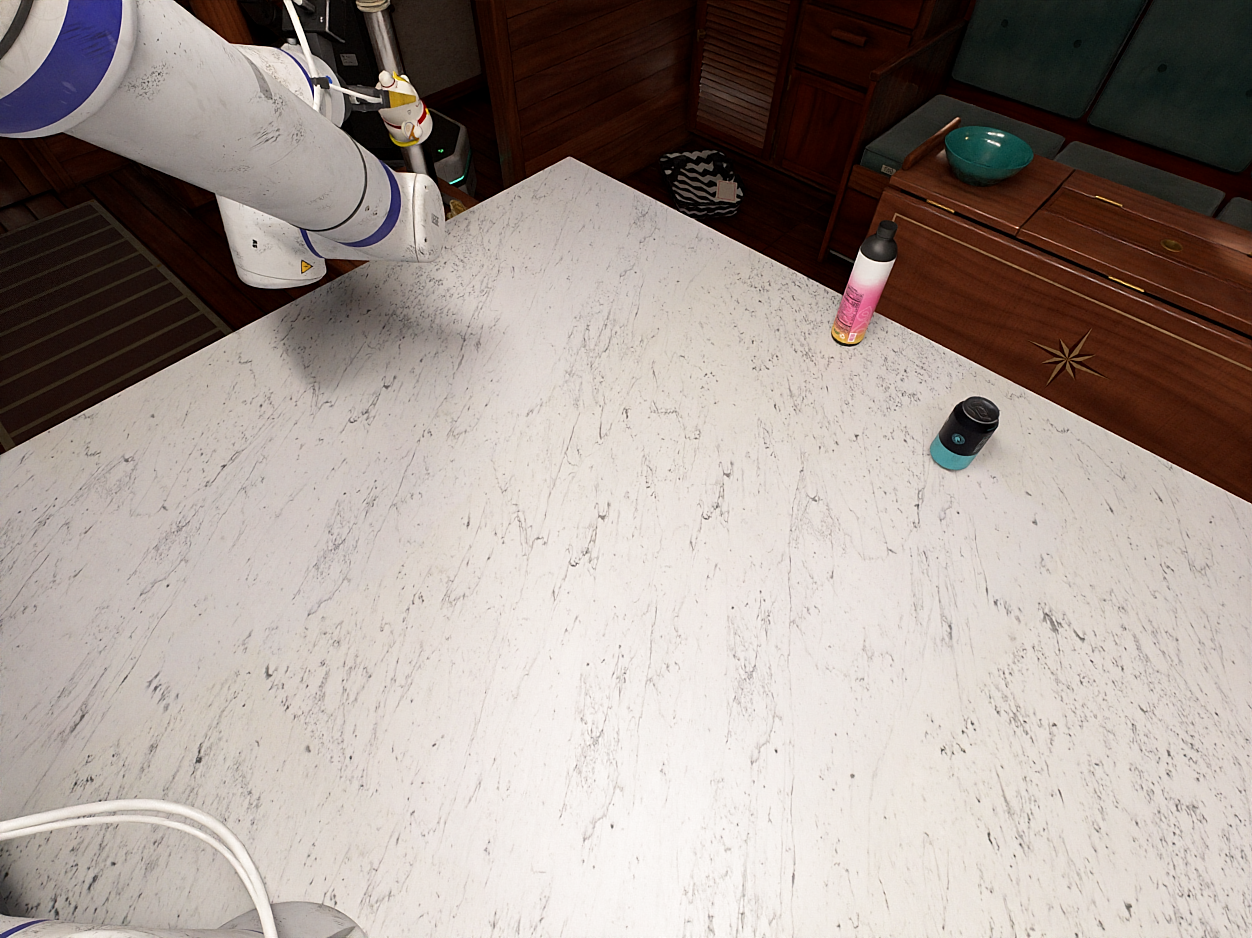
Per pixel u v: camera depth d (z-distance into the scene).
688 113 2.759
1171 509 0.868
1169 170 2.035
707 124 2.702
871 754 0.677
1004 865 0.619
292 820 0.634
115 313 2.150
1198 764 0.676
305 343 1.039
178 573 0.792
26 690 0.705
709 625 0.761
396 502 0.858
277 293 2.229
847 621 0.766
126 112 0.345
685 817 0.640
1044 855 0.624
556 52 2.087
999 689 0.720
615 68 2.316
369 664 0.727
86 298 2.194
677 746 0.680
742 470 0.898
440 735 0.683
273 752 0.671
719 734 0.687
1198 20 1.739
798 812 0.644
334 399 0.967
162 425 0.932
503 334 1.058
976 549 0.827
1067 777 0.667
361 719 0.692
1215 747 0.686
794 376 1.009
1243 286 1.147
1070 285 1.224
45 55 0.278
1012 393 0.993
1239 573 0.812
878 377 1.010
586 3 2.068
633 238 1.223
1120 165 1.973
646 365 1.019
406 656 0.733
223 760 0.665
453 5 2.718
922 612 0.774
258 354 1.022
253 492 0.865
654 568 0.805
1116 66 1.932
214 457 0.899
